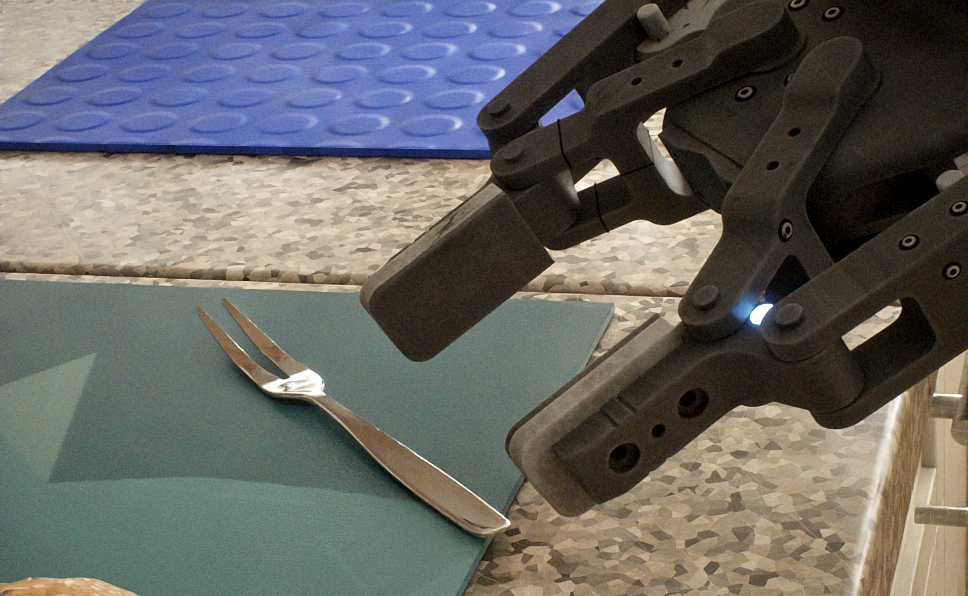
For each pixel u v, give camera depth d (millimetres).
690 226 642
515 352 566
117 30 884
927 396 583
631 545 477
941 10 391
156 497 512
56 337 604
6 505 515
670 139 410
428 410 540
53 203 713
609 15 450
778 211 369
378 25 854
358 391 553
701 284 371
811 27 412
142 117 777
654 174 426
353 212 679
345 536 486
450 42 824
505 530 479
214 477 518
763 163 379
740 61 408
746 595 454
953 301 355
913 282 350
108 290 631
